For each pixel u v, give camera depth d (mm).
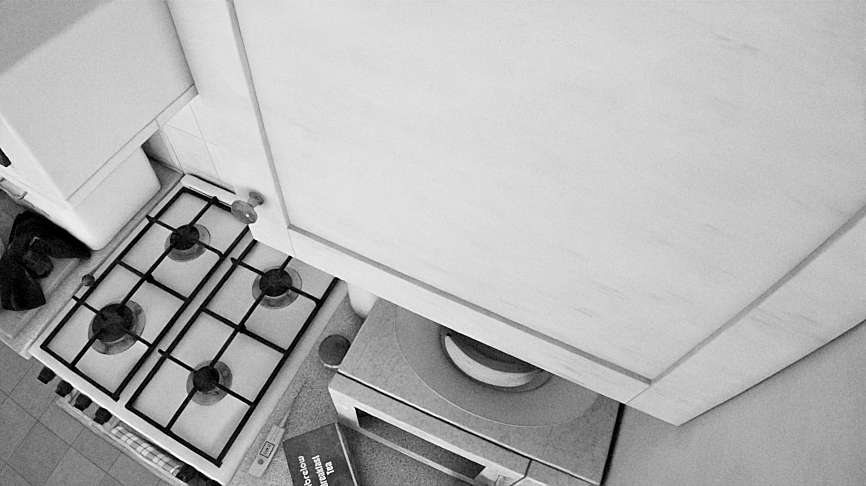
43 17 309
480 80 318
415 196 444
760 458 373
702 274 363
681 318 414
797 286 319
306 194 523
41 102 306
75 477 1611
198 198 1279
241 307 1112
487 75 312
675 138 287
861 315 310
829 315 324
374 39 328
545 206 382
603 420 762
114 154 391
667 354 464
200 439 938
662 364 481
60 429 1700
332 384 765
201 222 1236
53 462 1628
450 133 366
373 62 344
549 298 477
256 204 555
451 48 308
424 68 329
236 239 1197
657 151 300
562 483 705
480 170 383
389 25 314
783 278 327
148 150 1304
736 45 230
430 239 487
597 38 262
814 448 313
